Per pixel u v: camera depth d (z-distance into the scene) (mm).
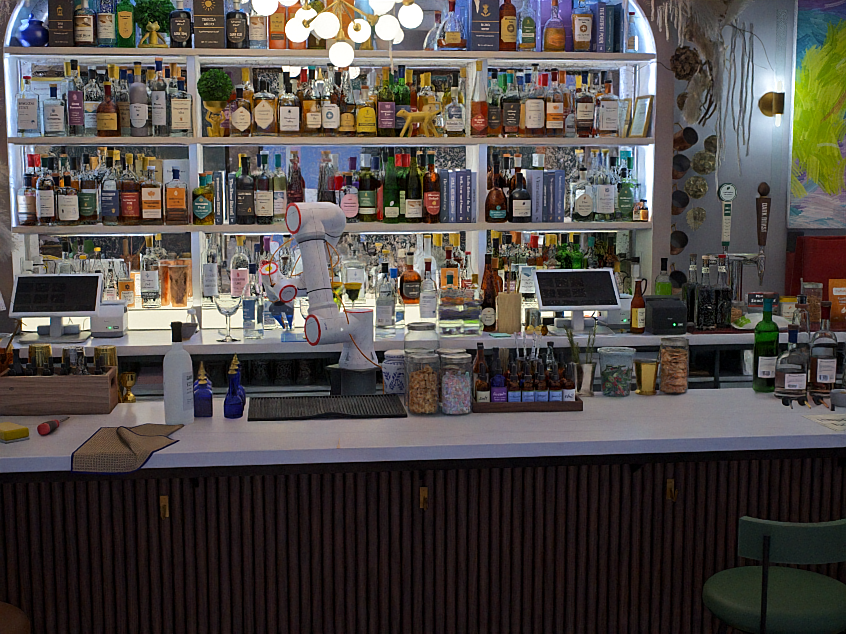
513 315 5164
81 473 3098
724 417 3546
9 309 4975
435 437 3297
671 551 3600
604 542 3567
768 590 3025
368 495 3469
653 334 5141
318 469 3214
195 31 5130
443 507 3496
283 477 3427
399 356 3846
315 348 4955
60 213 5170
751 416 3560
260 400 3742
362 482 3456
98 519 3385
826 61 5724
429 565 3512
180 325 3427
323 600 3497
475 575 3534
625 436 3309
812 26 5693
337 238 4730
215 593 3448
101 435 3307
